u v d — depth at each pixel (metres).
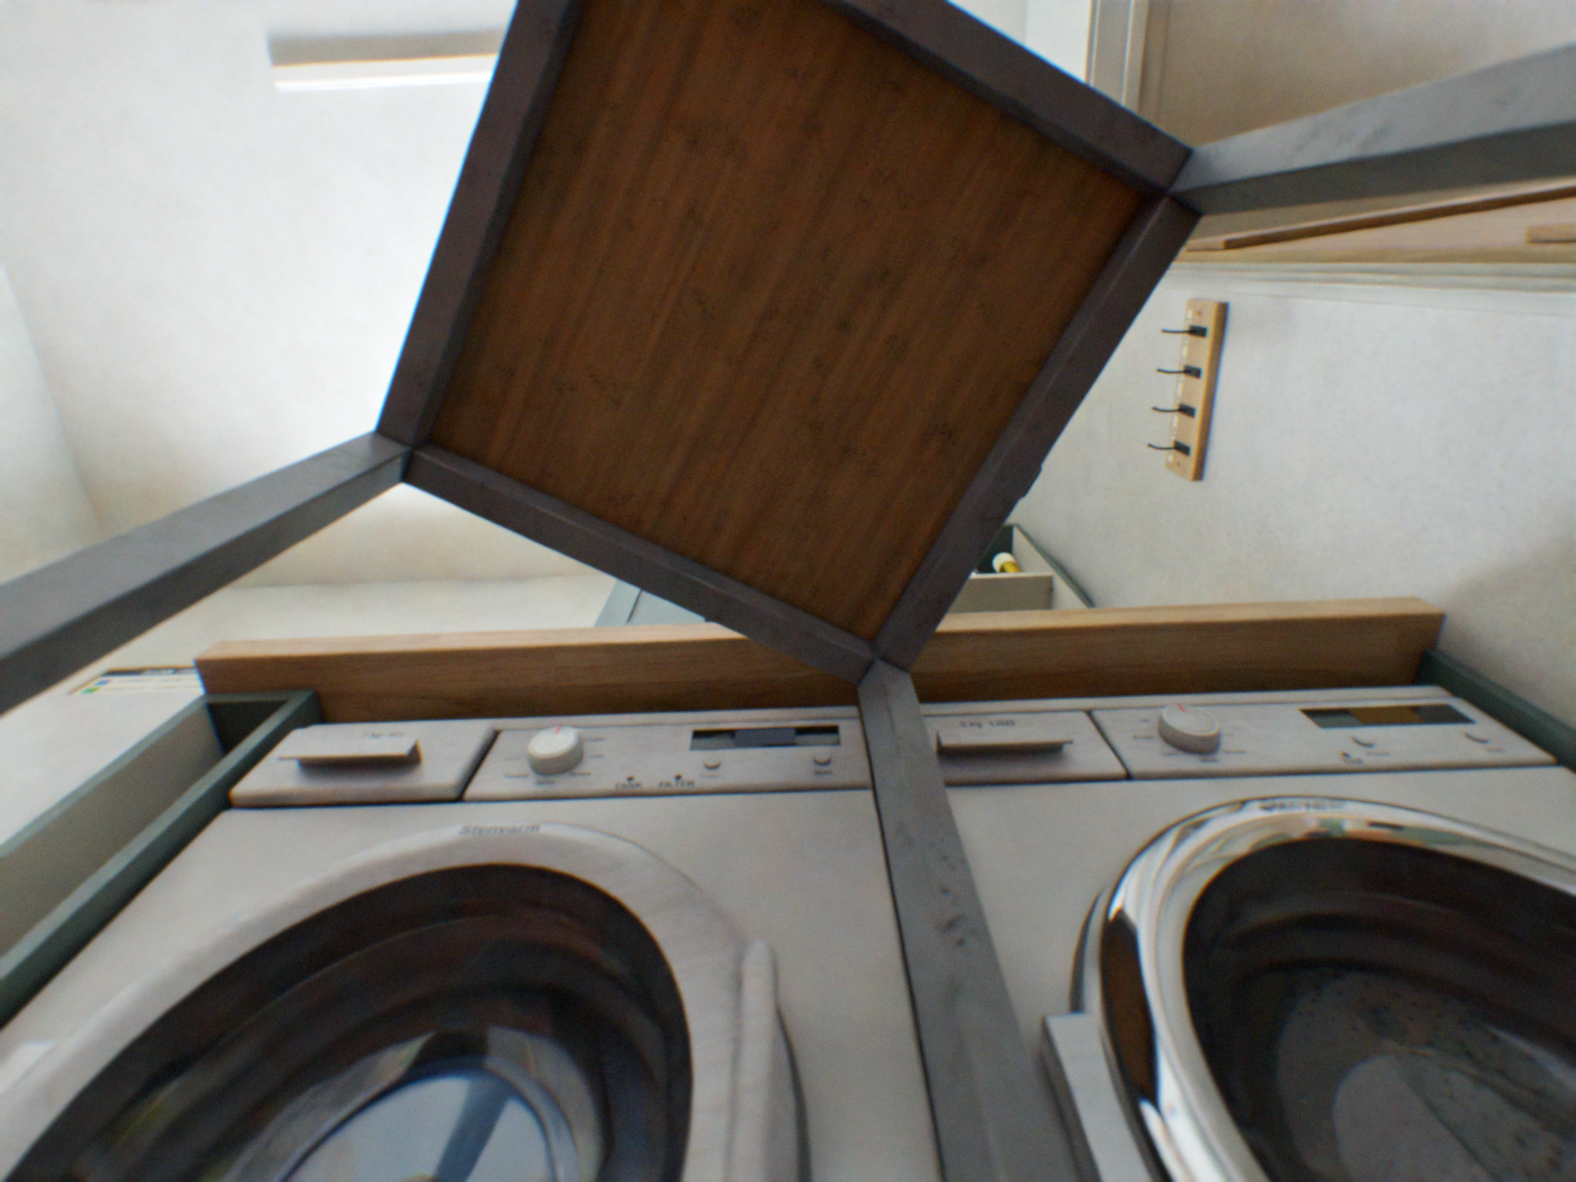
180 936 0.524
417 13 1.984
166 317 2.246
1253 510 1.095
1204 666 0.775
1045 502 1.986
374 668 0.780
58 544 2.331
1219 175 0.495
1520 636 0.699
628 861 0.512
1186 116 2.056
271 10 1.983
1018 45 0.527
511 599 2.354
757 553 0.695
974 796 0.623
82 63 2.026
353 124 2.072
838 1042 0.433
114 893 0.549
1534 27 1.983
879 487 0.674
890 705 0.618
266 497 0.470
